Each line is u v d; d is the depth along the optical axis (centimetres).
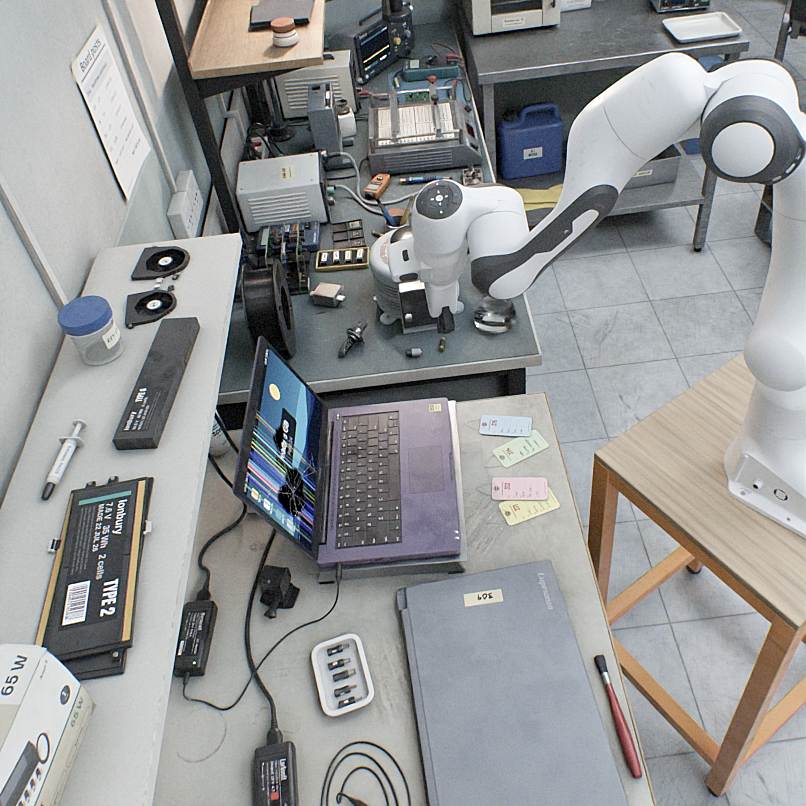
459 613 119.3
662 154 305.6
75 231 116.9
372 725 111.1
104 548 79.7
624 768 104.4
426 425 142.4
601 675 112.6
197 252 118.3
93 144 127.6
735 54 251.4
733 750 151.3
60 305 108.1
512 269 115.2
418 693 111.4
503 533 131.7
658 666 189.9
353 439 141.4
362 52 248.6
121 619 73.8
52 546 80.8
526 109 293.3
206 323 106.0
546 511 134.0
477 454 144.3
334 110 217.0
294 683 116.3
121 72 144.6
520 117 295.5
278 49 166.2
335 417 145.7
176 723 113.5
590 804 99.3
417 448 138.6
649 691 172.4
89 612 74.6
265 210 194.1
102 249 120.8
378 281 167.9
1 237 95.9
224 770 108.3
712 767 162.3
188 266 115.8
